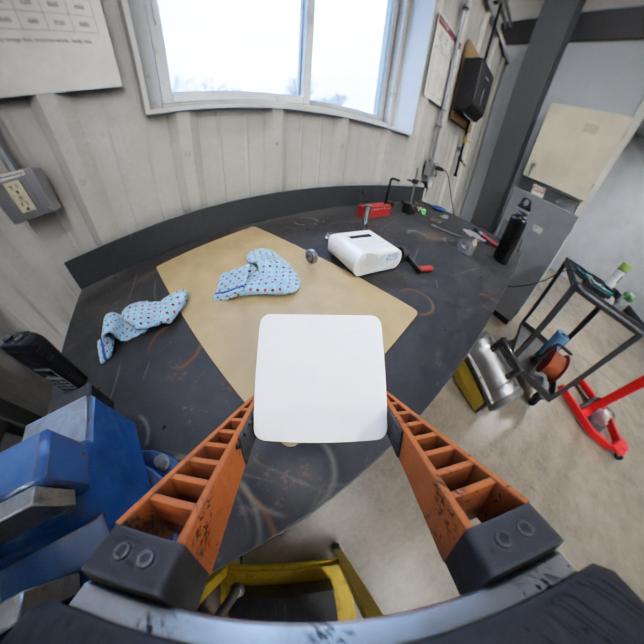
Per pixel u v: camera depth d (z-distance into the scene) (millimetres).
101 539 62
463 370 1177
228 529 154
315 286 462
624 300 571
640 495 510
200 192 551
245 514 170
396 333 380
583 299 2501
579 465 731
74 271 376
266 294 433
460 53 629
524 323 1467
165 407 246
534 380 1020
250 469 209
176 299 364
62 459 57
